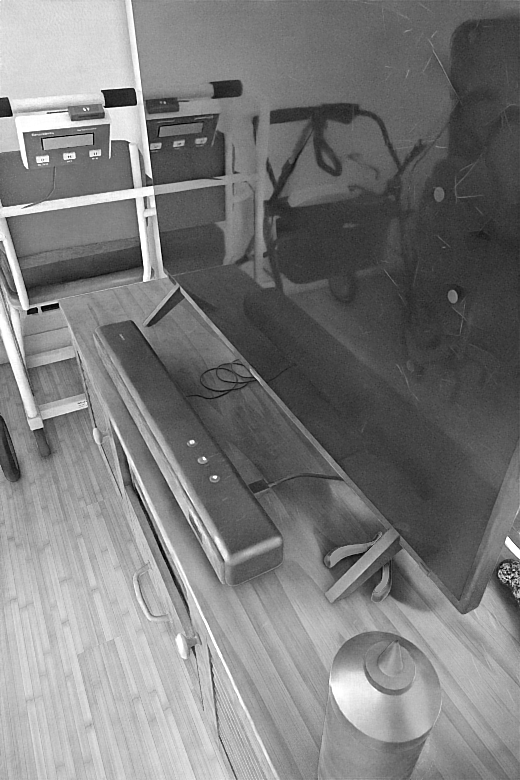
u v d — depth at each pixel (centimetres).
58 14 161.3
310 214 62.0
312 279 65.6
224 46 69.4
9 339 141.0
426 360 50.9
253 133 68.8
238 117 71.3
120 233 147.5
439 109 41.5
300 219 64.3
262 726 54.8
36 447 171.2
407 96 44.0
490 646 61.2
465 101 39.2
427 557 59.8
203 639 73.5
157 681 113.5
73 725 106.8
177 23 80.5
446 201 43.4
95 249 158.4
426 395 52.3
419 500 58.2
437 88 41.1
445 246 44.8
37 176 130.1
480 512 49.9
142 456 86.2
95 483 158.7
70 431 177.2
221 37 69.5
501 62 35.8
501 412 44.3
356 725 37.7
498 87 36.5
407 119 44.7
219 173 81.7
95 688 112.4
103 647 119.4
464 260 43.4
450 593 57.9
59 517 148.6
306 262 65.8
